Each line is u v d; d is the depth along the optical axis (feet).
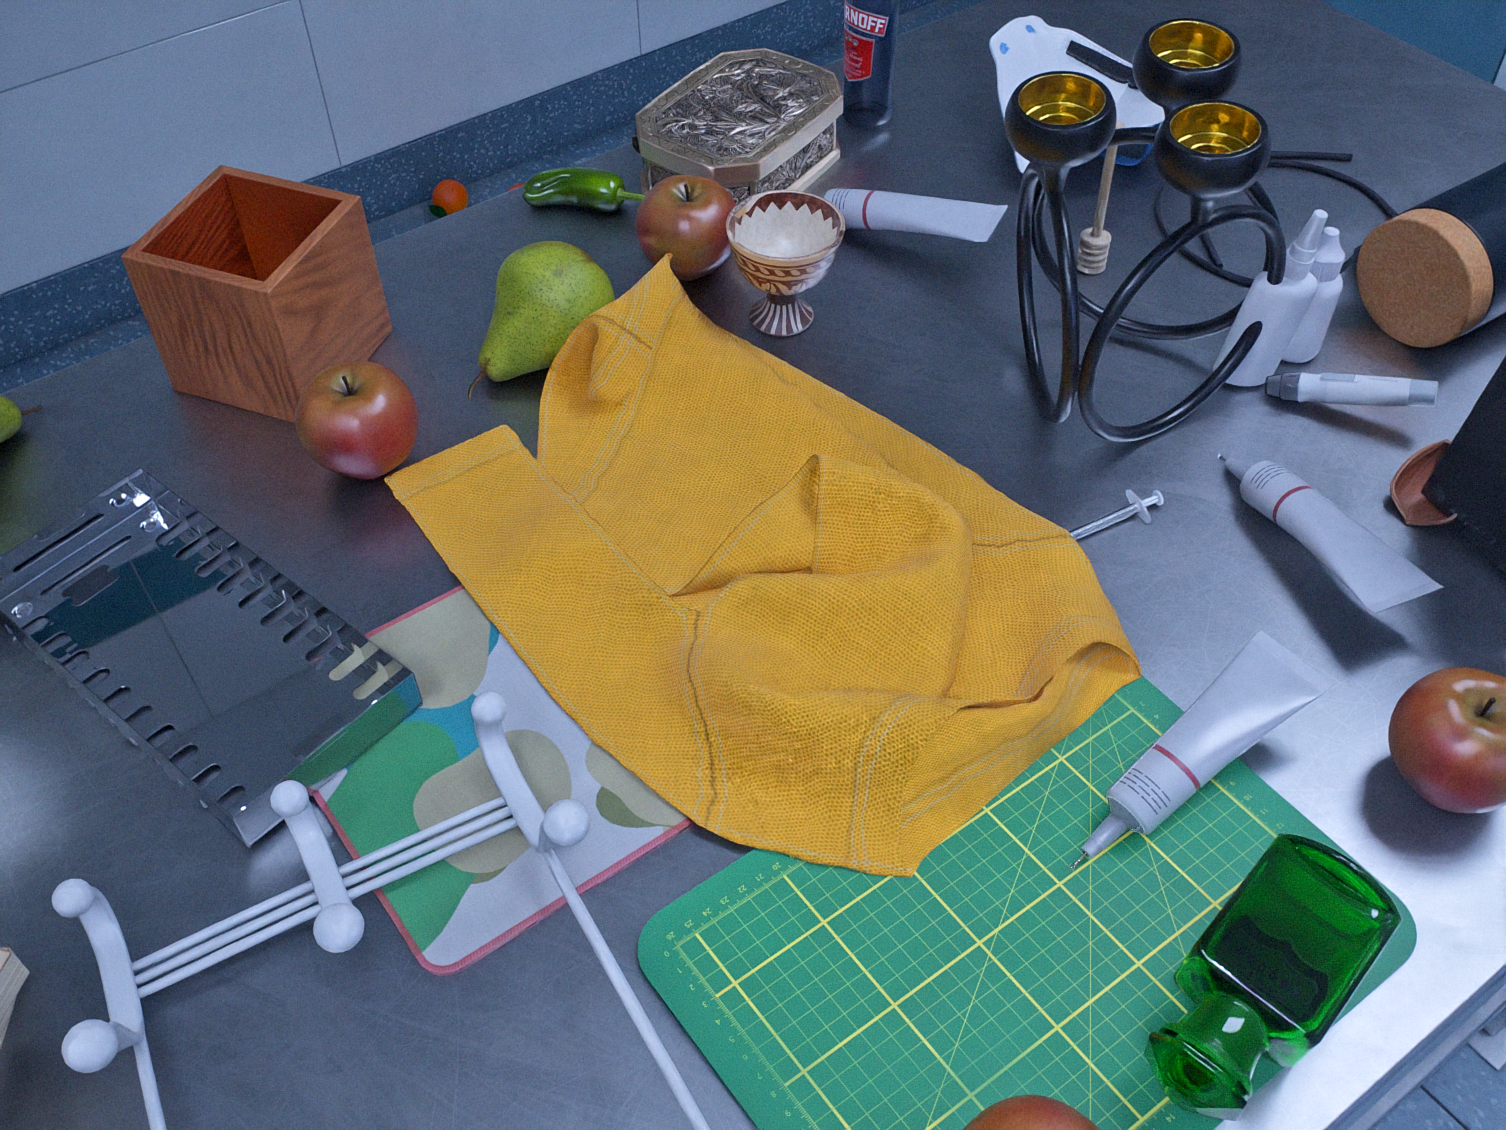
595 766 2.418
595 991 2.165
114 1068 2.093
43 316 7.612
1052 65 3.653
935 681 2.458
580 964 2.194
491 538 2.756
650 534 2.721
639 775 2.394
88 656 2.593
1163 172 2.468
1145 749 2.431
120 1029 1.926
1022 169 3.487
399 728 2.473
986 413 2.993
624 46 8.817
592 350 3.015
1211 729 2.316
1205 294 3.245
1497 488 2.617
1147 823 2.261
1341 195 3.491
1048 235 3.395
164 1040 2.120
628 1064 2.091
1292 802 2.371
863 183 3.541
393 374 2.806
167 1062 2.099
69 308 7.672
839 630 2.509
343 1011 2.148
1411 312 3.065
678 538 2.723
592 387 2.943
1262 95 3.789
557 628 2.603
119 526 2.793
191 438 2.964
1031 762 2.406
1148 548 2.742
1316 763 2.421
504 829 2.296
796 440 2.879
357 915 1.915
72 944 2.223
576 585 2.649
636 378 2.961
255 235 3.092
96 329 7.836
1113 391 3.035
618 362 2.938
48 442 2.960
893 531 2.661
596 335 2.962
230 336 2.864
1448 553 2.727
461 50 8.169
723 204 3.149
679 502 2.796
